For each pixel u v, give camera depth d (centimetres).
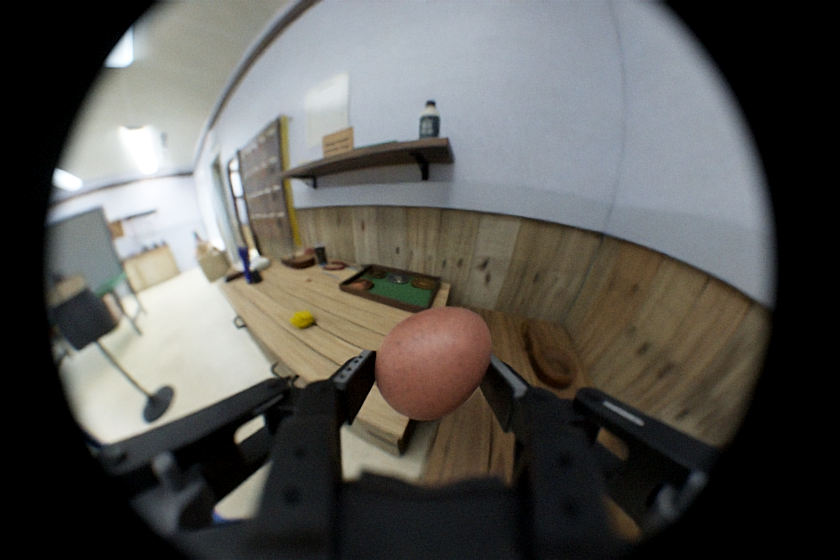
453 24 22.6
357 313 41.2
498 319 51.1
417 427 72.8
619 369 20.0
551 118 28.0
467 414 24.7
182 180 176.5
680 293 9.8
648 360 13.6
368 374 7.3
